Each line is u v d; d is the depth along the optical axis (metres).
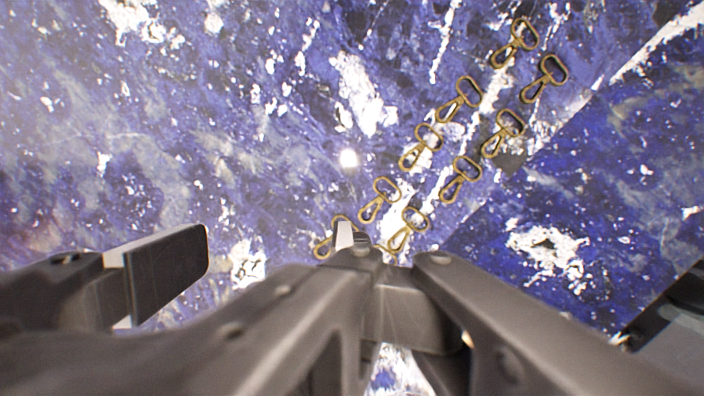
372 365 0.053
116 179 0.325
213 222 0.338
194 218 0.336
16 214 0.324
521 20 0.321
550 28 0.328
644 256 0.380
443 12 0.319
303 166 0.335
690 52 0.345
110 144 0.319
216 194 0.334
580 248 0.373
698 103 0.354
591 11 0.328
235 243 0.343
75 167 0.321
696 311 1.002
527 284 0.376
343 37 0.317
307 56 0.318
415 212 0.350
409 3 0.316
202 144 0.325
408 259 0.359
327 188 0.340
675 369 0.984
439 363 0.051
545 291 0.379
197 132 0.323
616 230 0.372
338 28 0.316
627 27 0.333
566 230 0.368
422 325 0.053
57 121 0.313
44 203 0.324
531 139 0.346
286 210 0.341
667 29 0.339
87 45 0.304
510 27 0.324
